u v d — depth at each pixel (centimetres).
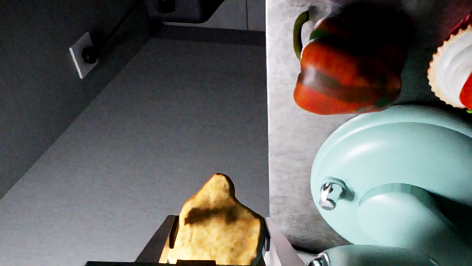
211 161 100.8
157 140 108.5
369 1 35.7
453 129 38.9
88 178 103.4
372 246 33.6
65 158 109.4
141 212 94.0
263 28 133.2
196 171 99.4
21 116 102.7
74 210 97.4
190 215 22.4
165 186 97.9
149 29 140.0
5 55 94.7
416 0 34.3
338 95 35.4
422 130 39.6
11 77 97.5
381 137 41.3
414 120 39.8
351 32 34.7
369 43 34.5
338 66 34.2
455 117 38.9
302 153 50.4
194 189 95.9
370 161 43.0
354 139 43.2
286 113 47.1
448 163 39.9
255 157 99.5
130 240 89.5
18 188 104.9
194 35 138.8
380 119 41.3
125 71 131.3
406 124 40.2
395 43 37.3
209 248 20.7
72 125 117.9
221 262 20.2
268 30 41.0
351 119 44.2
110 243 89.8
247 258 19.8
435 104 39.9
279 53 42.3
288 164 52.5
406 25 35.9
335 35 34.7
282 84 44.7
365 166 43.7
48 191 102.6
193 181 97.6
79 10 110.8
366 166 43.6
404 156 41.1
